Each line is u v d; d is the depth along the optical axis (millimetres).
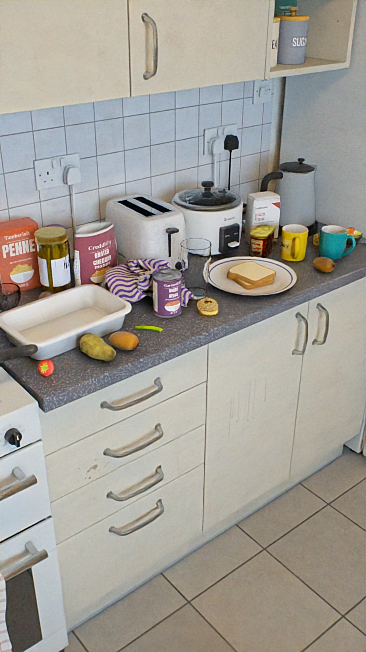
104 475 1650
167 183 2156
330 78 2122
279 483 2235
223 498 2045
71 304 1704
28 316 1627
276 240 2135
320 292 1878
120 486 1704
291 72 1885
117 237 1907
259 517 2306
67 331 1510
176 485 1860
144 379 1605
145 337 1602
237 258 1981
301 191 2132
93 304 1730
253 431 2007
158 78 1605
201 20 1620
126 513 1764
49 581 1621
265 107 2306
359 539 2219
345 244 2004
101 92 1520
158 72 1598
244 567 2115
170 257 1865
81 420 1522
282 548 2184
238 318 1690
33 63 1391
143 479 1754
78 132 1874
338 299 2025
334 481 2467
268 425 2048
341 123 2143
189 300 1778
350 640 1889
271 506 2353
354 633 1908
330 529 2258
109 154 1969
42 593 1622
